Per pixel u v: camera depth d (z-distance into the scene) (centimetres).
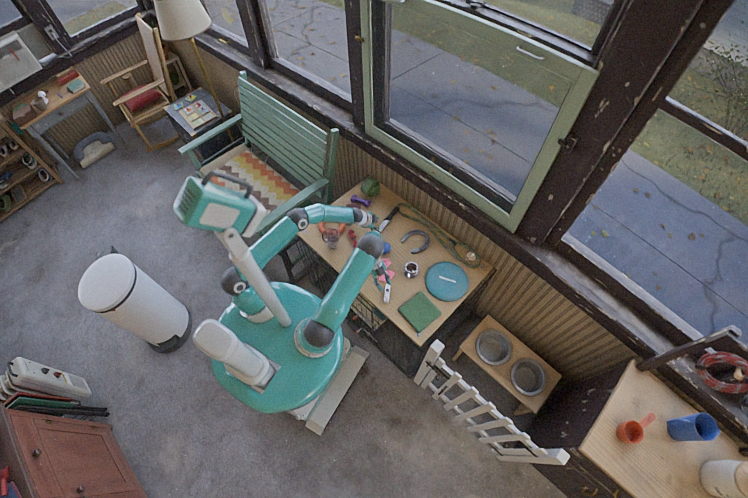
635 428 113.3
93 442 165.4
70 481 130.7
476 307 221.1
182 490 175.5
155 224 269.9
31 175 302.8
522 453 142.9
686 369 115.8
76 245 261.9
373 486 178.1
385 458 185.5
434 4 100.4
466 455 184.9
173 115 270.2
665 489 104.1
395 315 158.2
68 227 272.1
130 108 277.1
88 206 283.4
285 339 133.2
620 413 118.6
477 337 188.9
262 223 186.0
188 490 175.7
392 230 181.0
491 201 154.3
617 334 135.9
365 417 197.0
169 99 360.0
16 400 130.5
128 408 197.9
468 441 188.7
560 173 112.3
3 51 220.6
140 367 211.3
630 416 117.8
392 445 188.9
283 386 124.3
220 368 127.8
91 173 305.2
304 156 204.2
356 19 131.4
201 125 260.1
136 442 187.8
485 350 191.4
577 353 169.3
